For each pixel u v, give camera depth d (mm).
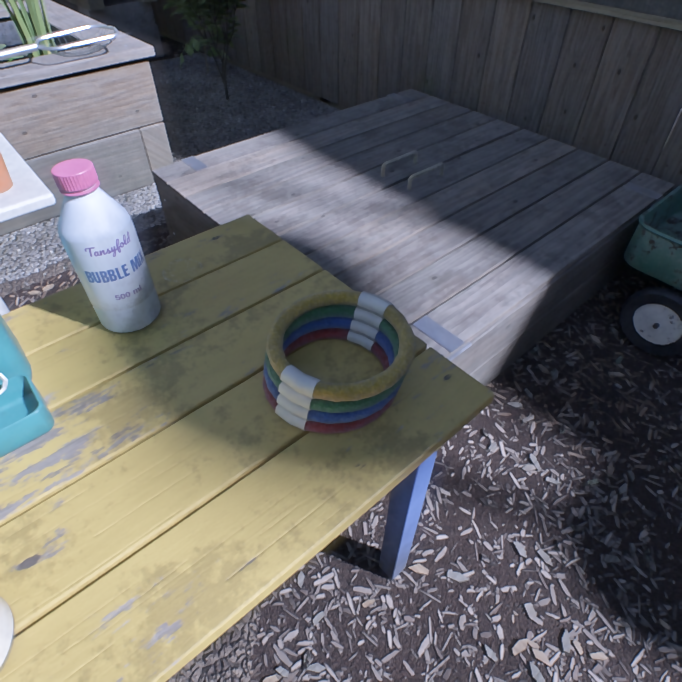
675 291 1143
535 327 1187
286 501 415
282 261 664
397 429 469
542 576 861
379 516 941
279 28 2519
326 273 645
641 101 1421
